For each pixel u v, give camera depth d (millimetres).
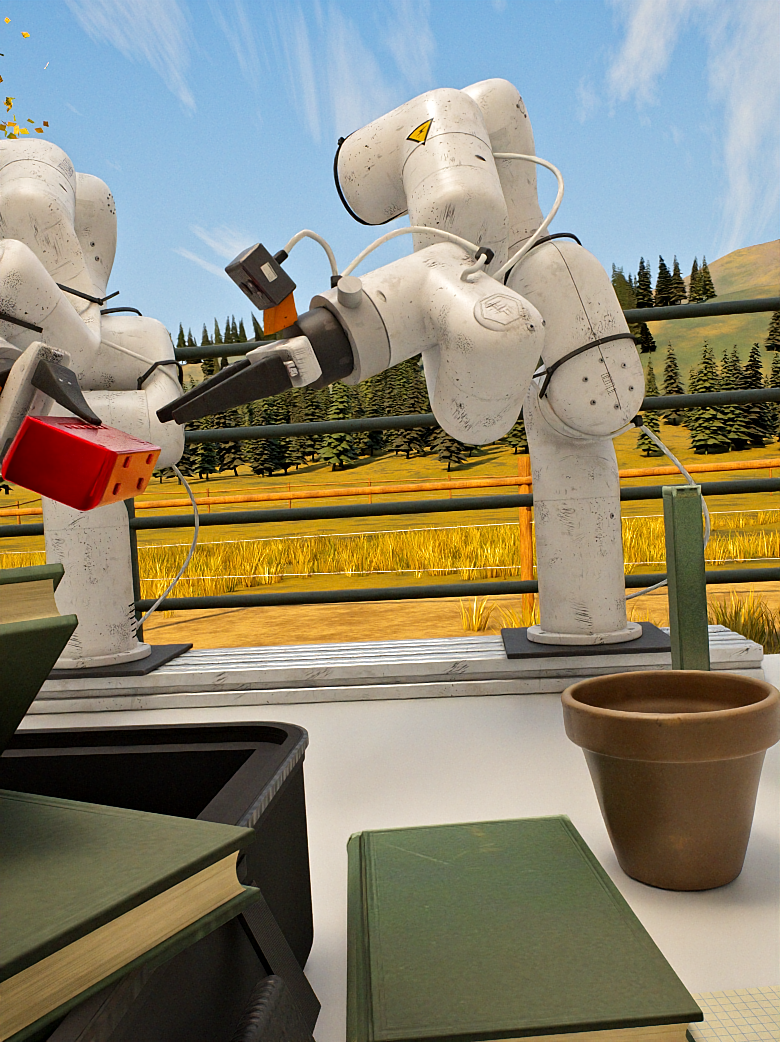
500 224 772
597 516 968
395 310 693
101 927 207
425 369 797
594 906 417
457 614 8015
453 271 705
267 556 16918
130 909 211
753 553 11347
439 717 875
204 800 429
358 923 418
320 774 714
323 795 663
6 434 719
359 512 2653
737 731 444
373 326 686
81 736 449
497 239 779
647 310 2538
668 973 356
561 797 627
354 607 9020
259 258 660
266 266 662
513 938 392
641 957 369
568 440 990
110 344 1059
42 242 925
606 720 461
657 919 444
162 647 1127
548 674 954
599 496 968
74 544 1018
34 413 722
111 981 206
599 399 893
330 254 723
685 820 458
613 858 519
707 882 468
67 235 928
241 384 646
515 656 935
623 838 482
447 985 358
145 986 218
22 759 438
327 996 393
